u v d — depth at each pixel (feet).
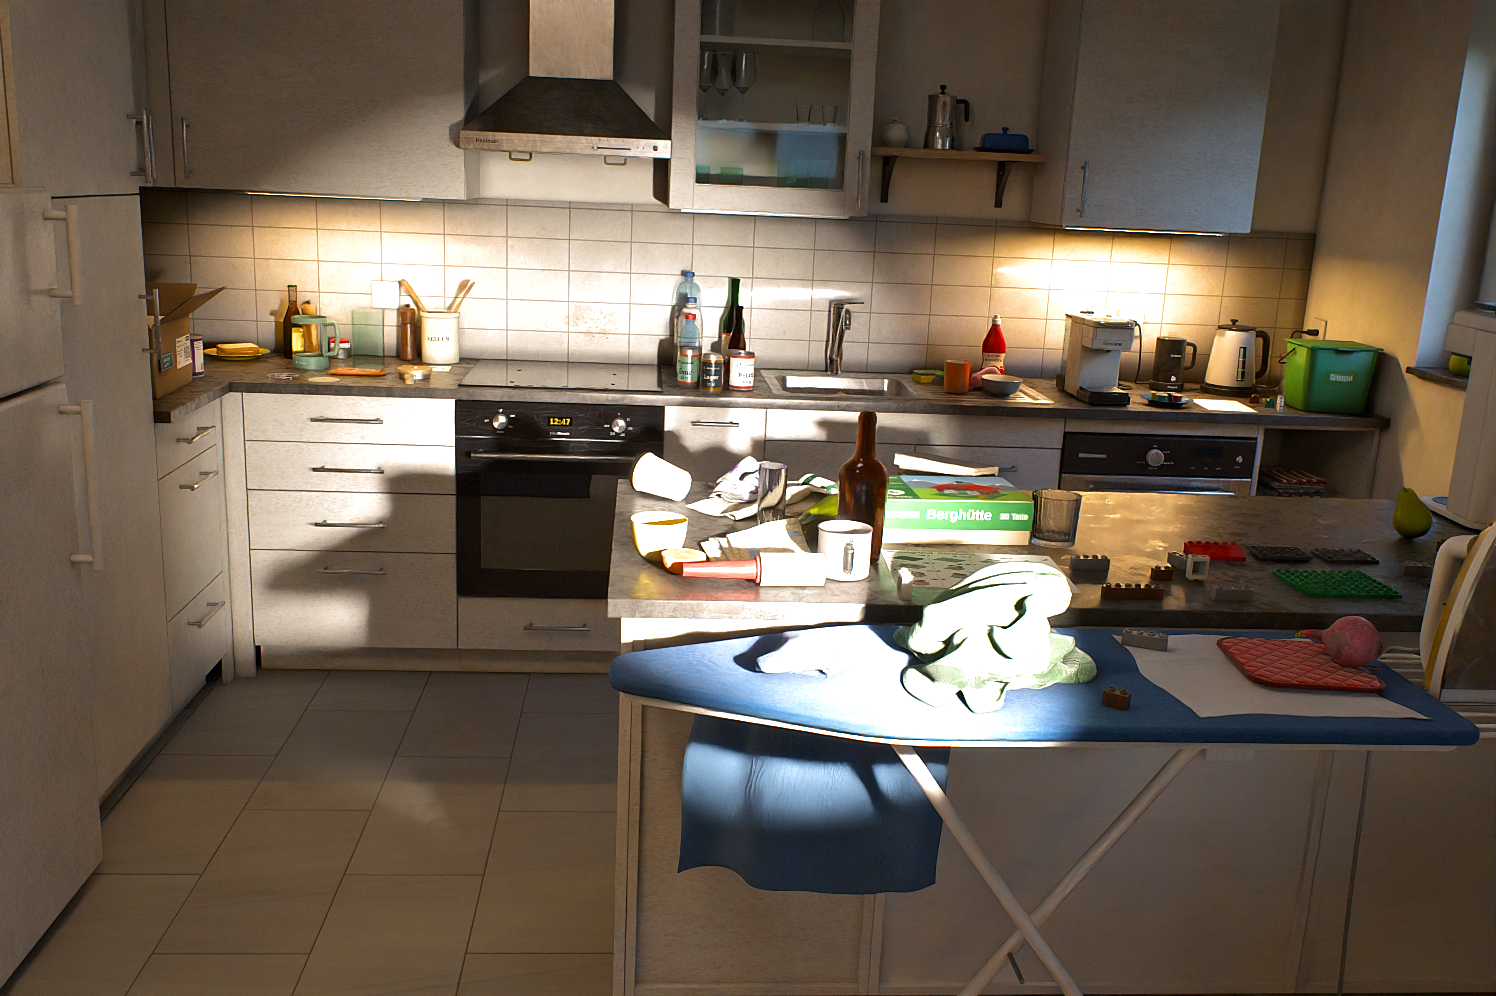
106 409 9.694
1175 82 12.997
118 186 9.810
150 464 10.596
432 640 13.038
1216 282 14.651
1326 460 14.142
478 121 12.339
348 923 8.892
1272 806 7.748
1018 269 14.457
